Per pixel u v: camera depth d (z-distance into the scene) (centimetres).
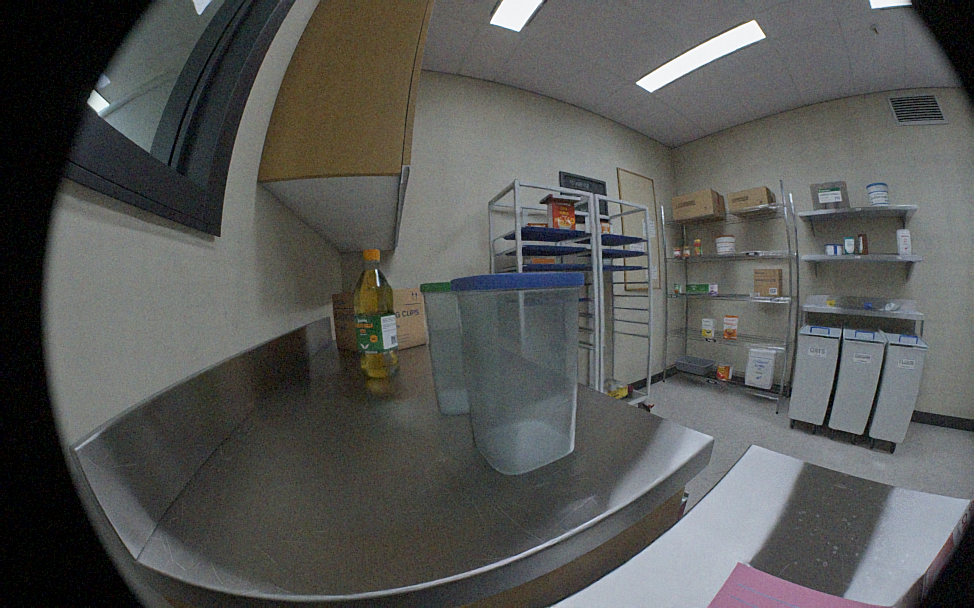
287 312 58.0
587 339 228.4
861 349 93.5
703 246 267.2
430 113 155.7
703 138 239.9
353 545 13.2
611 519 18.0
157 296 12.6
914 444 50.6
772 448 126.7
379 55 44.3
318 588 8.5
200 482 11.9
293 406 35.1
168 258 14.4
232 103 19.4
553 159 203.3
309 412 34.0
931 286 60.0
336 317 82.4
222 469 15.5
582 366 227.8
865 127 85.2
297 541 11.7
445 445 29.1
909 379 58.8
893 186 79.3
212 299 24.9
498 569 13.4
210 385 20.2
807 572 7.0
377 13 40.7
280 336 47.7
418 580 11.5
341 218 75.6
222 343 27.0
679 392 245.3
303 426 29.5
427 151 158.3
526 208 190.4
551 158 202.4
